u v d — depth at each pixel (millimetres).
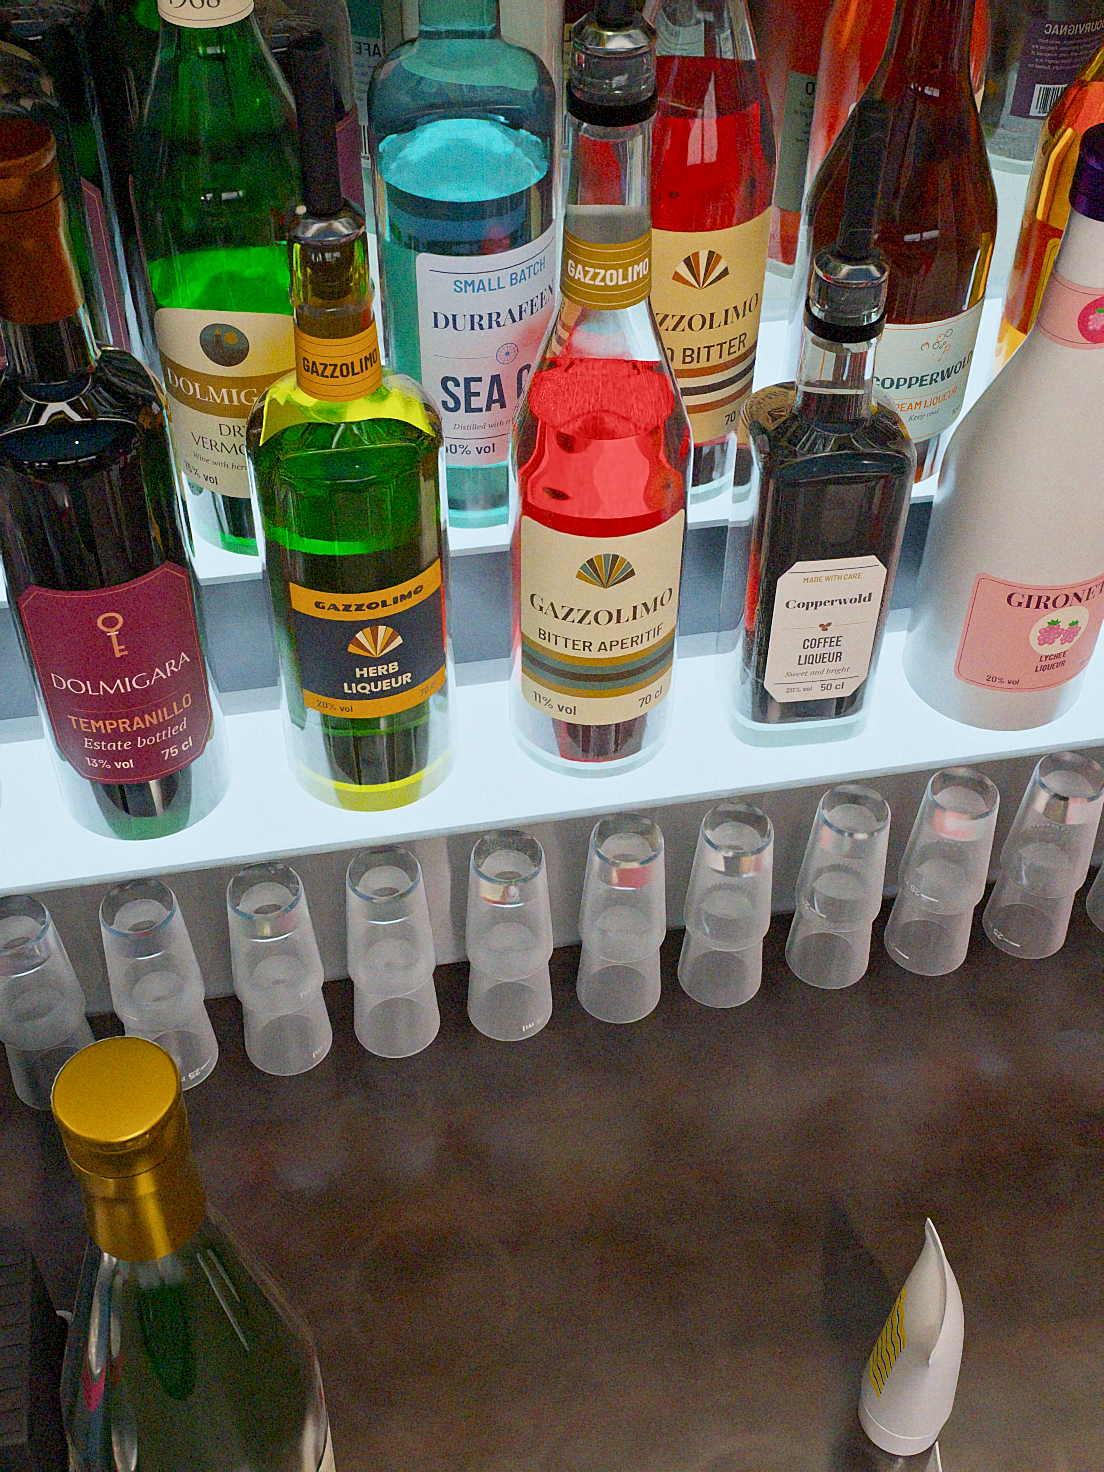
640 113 600
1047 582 756
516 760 805
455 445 769
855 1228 759
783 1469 687
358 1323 727
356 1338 722
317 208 610
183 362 722
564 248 644
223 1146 784
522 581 734
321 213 612
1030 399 721
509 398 757
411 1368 714
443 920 830
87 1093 451
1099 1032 831
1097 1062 819
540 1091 805
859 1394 708
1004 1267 747
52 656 694
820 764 806
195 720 739
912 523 846
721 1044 824
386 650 715
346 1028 828
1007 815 856
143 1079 455
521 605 744
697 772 801
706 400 775
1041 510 733
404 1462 687
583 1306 733
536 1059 817
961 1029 831
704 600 856
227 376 719
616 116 597
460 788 807
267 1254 748
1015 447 729
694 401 774
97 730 719
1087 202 666
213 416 735
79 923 783
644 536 702
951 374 790
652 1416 701
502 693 854
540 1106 800
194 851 779
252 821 795
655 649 753
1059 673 799
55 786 805
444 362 740
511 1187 771
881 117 626
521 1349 719
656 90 605
